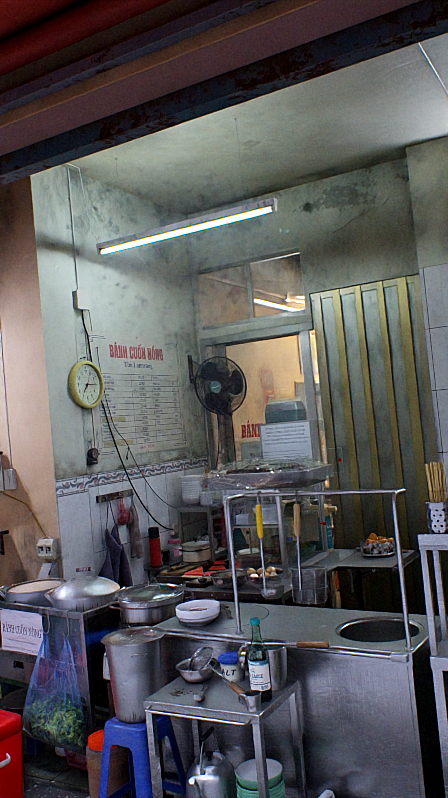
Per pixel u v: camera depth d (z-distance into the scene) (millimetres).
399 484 4870
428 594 2166
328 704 2367
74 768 3249
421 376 4808
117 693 2567
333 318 5110
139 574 4682
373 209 4930
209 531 4919
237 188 5143
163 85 2068
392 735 2247
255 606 2940
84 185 4594
